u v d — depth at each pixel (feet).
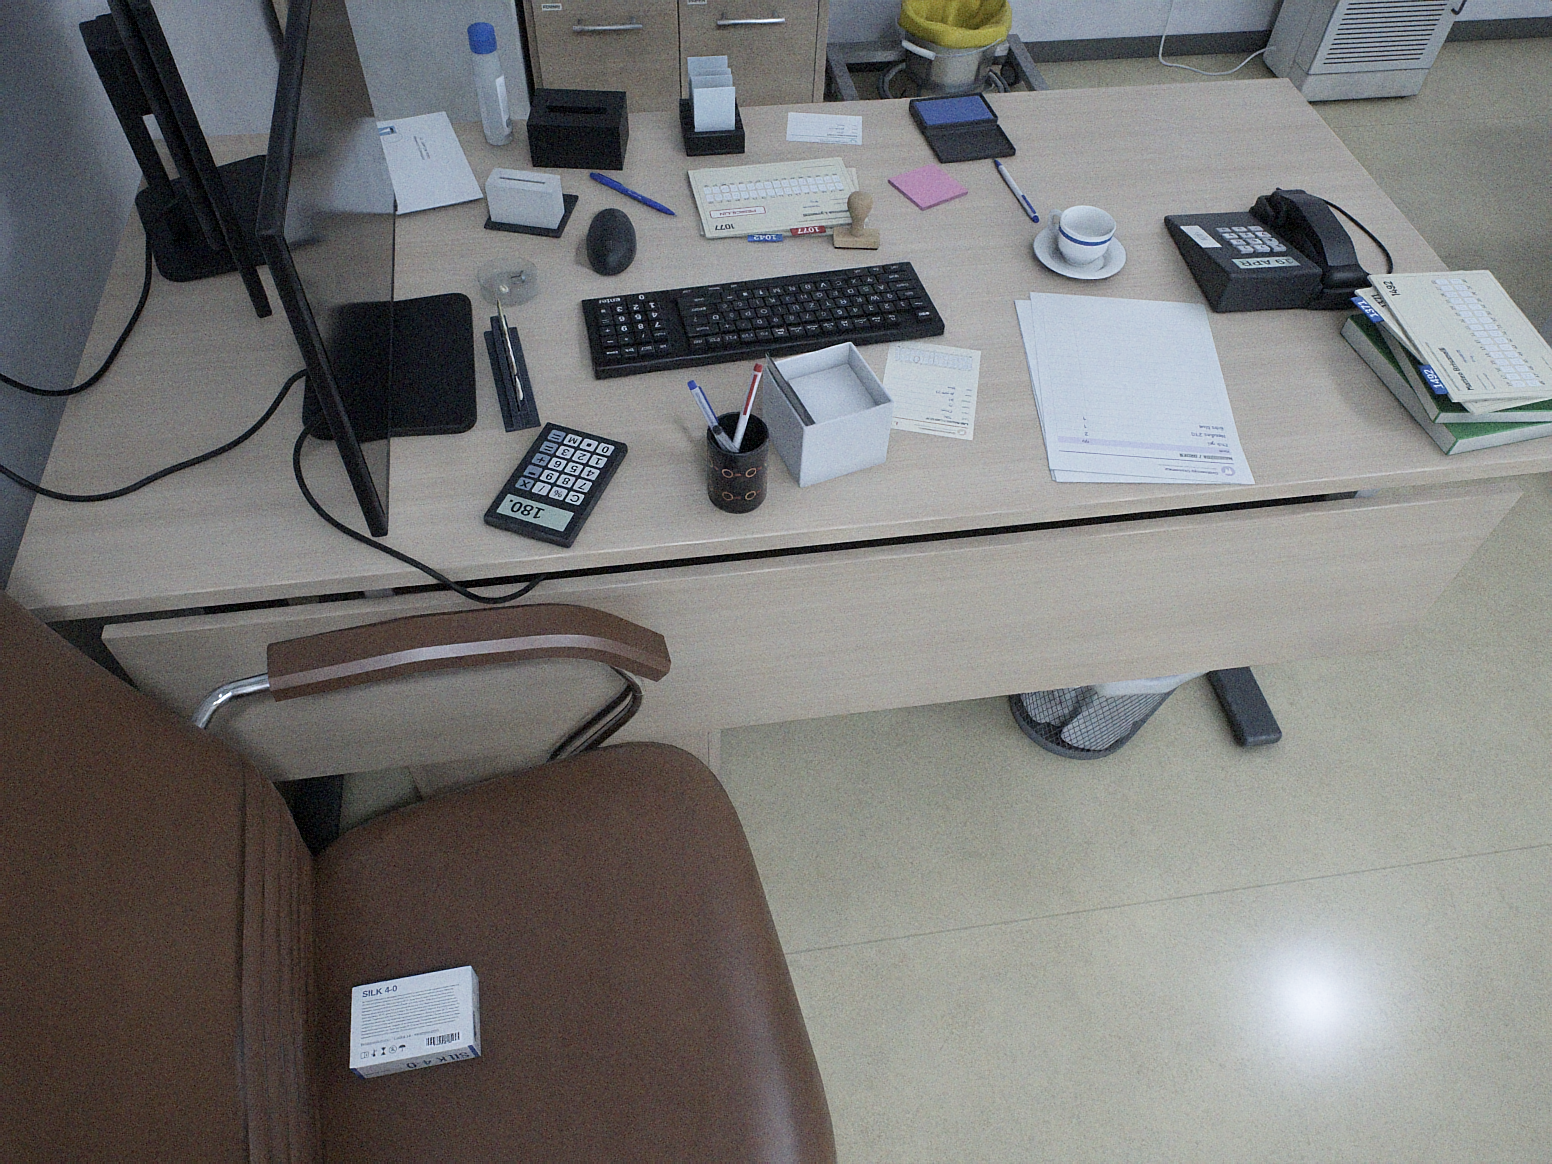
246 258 3.828
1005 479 3.866
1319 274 4.352
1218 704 6.202
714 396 4.078
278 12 7.859
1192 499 3.882
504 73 8.478
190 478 3.759
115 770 2.773
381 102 8.508
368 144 4.035
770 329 4.237
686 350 4.143
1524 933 5.444
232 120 6.975
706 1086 3.344
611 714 4.527
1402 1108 4.936
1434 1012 5.198
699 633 4.181
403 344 4.139
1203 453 3.959
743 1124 3.289
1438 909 5.507
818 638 4.328
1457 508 4.301
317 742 4.360
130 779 2.816
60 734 2.620
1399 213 4.921
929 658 4.564
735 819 4.027
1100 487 3.855
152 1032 2.555
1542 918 5.494
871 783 5.840
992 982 5.224
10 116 4.303
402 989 3.374
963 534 4.188
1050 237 4.659
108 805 2.704
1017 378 4.186
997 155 5.086
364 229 3.731
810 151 5.088
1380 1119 4.906
